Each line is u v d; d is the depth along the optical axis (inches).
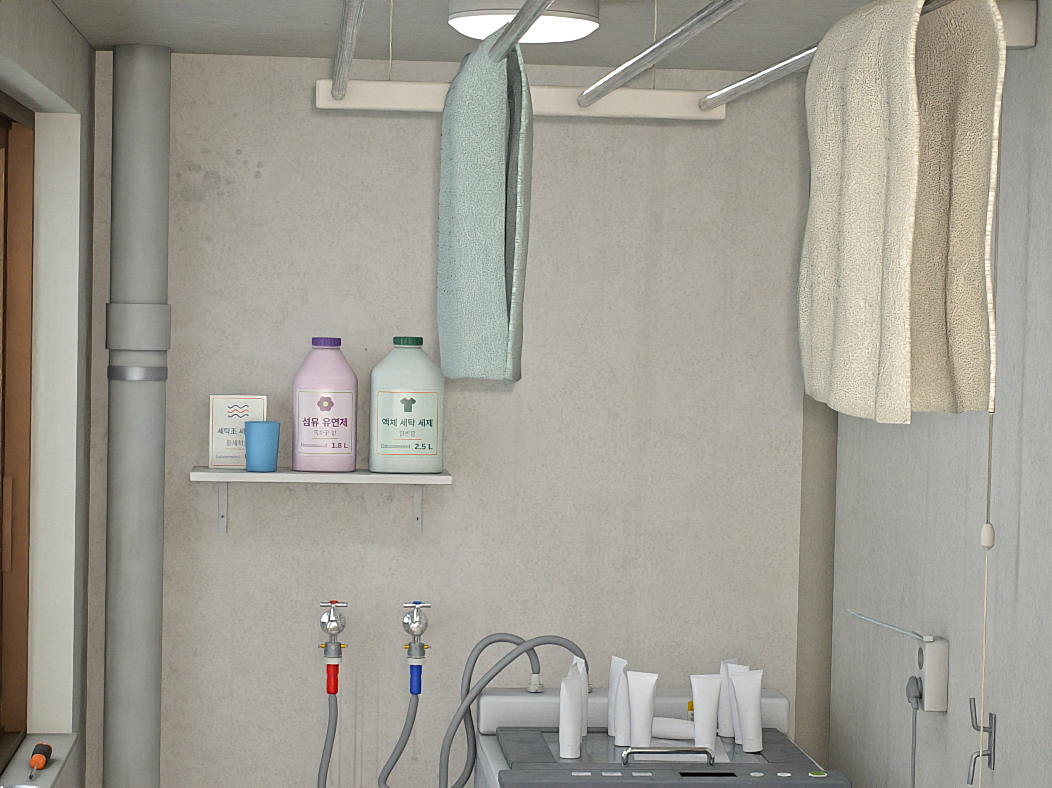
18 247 176.00
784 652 195.97
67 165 176.95
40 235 176.98
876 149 83.22
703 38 169.86
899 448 175.26
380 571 192.43
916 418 170.56
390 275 191.44
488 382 192.60
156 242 183.90
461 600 193.17
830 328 88.43
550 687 194.20
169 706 191.26
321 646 189.27
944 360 85.61
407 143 191.10
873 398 83.79
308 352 191.08
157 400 184.68
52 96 161.28
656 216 193.32
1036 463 142.56
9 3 134.25
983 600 153.08
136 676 184.75
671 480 194.41
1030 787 142.65
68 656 178.57
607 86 114.58
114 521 184.59
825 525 195.78
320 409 186.18
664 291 193.66
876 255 83.34
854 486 189.29
